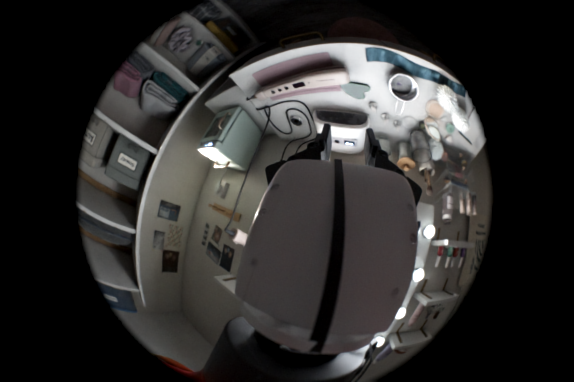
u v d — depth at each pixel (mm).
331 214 62
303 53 212
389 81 170
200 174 888
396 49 80
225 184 750
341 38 166
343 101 336
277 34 470
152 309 386
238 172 781
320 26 333
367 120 332
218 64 466
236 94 478
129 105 240
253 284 51
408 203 55
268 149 738
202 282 657
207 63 437
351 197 65
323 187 74
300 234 60
